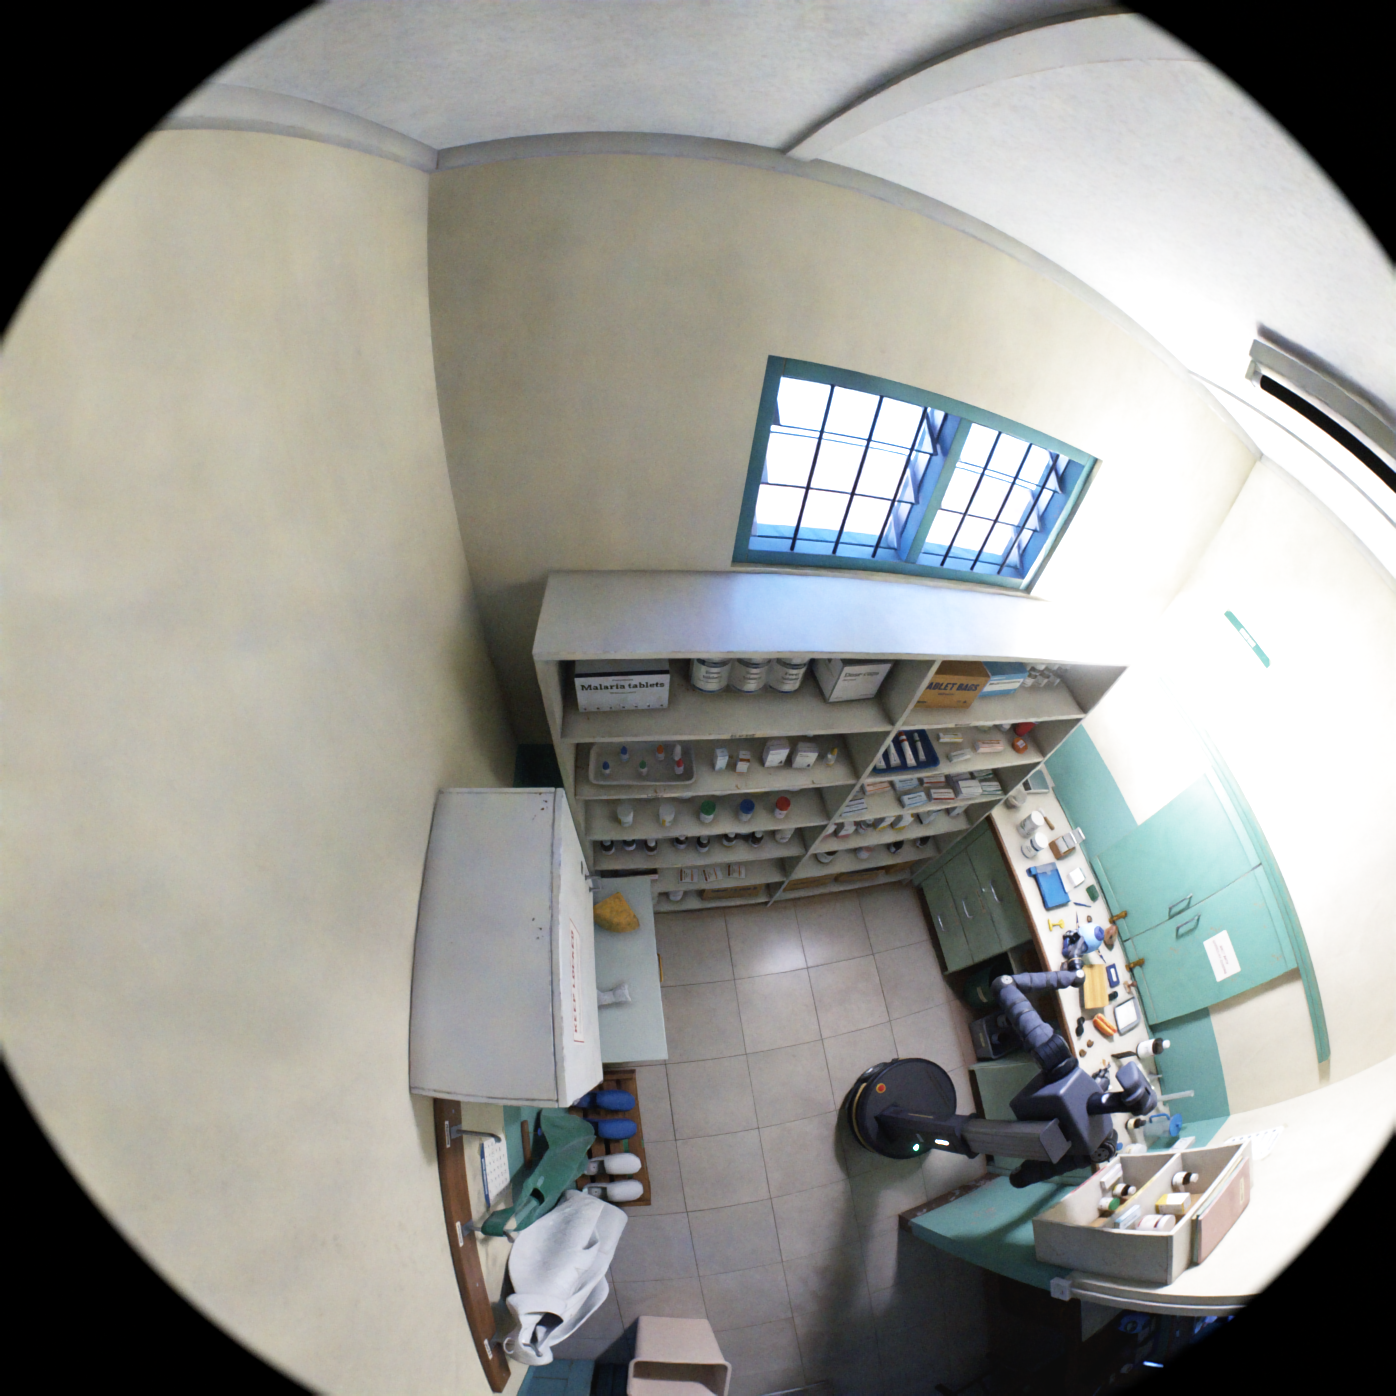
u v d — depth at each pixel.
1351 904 0.443
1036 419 0.838
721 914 2.404
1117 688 1.734
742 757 1.350
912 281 0.614
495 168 0.375
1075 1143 0.682
